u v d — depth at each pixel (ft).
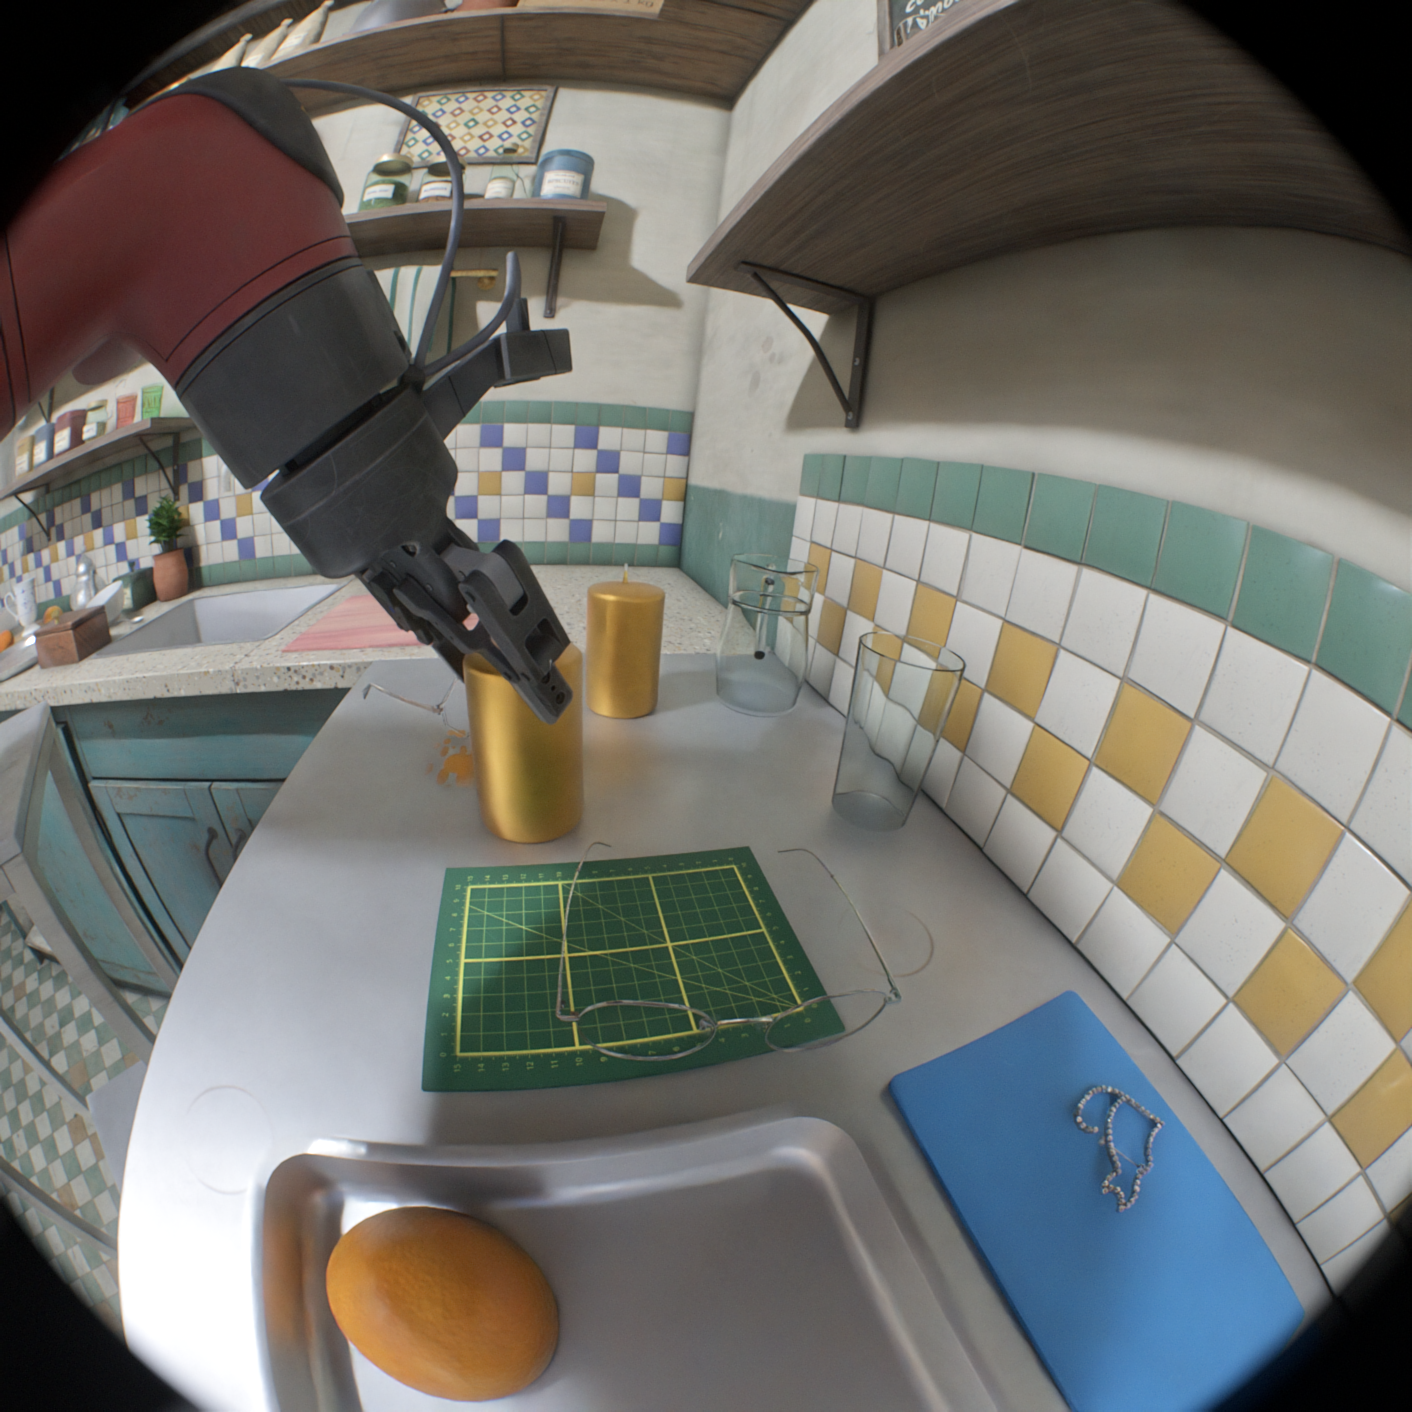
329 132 1.366
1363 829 0.281
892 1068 0.605
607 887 0.882
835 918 0.878
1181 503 0.566
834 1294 0.316
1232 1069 0.402
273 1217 0.228
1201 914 0.545
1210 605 0.544
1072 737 0.838
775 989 0.720
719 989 0.713
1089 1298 0.220
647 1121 0.521
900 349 1.235
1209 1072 0.443
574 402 3.064
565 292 2.694
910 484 1.258
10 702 0.966
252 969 0.560
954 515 1.117
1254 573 0.459
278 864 0.771
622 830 1.047
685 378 3.193
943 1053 0.623
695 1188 0.441
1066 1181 0.392
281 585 2.713
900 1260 0.314
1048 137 0.325
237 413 0.328
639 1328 0.275
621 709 1.474
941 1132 0.497
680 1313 0.296
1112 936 0.717
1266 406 0.370
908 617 1.326
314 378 0.358
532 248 2.471
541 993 0.665
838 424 1.613
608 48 1.418
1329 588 0.336
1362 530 0.265
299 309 0.303
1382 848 0.243
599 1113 0.522
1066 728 0.851
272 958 0.593
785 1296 0.317
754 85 1.748
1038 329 0.776
